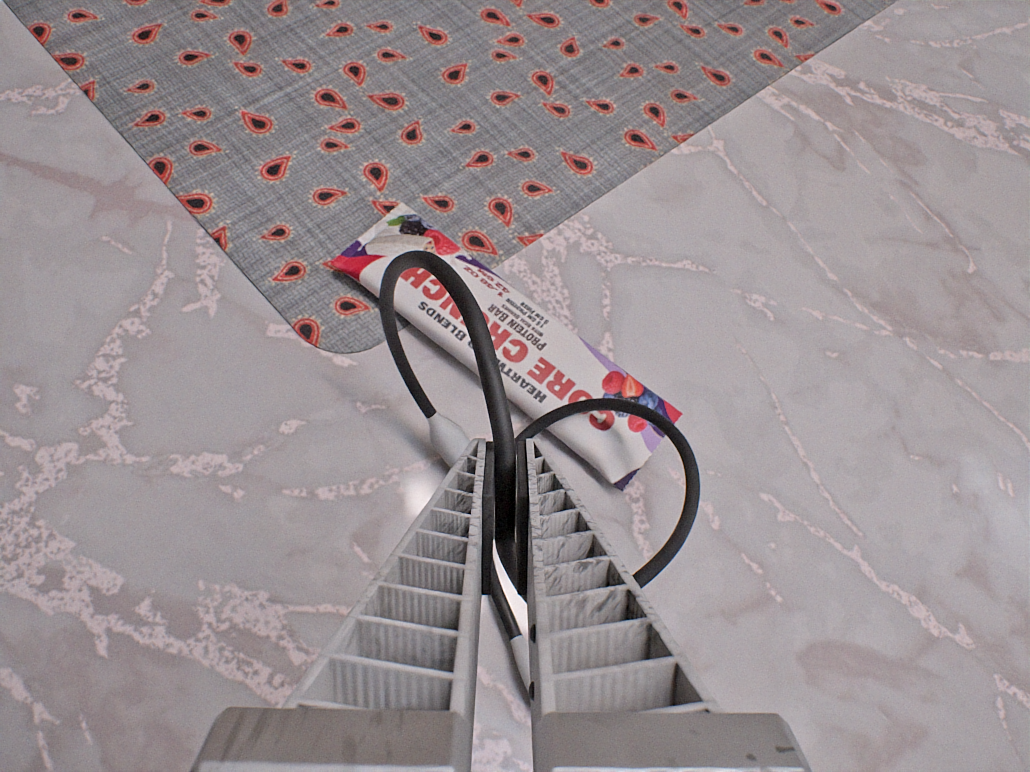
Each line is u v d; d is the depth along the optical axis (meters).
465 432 0.338
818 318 0.390
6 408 0.316
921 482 0.356
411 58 0.432
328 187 0.385
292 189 0.382
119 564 0.295
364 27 0.439
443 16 0.451
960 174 0.451
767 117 0.450
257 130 0.396
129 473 0.311
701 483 0.341
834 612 0.323
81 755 0.265
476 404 0.344
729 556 0.328
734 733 0.091
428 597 0.127
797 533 0.336
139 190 0.372
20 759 0.262
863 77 0.478
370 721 0.092
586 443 0.329
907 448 0.363
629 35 0.465
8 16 0.411
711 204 0.414
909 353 0.388
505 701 0.291
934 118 0.470
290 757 0.086
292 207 0.377
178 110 0.395
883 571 0.334
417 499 0.321
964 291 0.411
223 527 0.306
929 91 0.481
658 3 0.482
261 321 0.349
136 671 0.279
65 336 0.333
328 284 0.360
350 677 0.111
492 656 0.298
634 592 0.129
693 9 0.484
